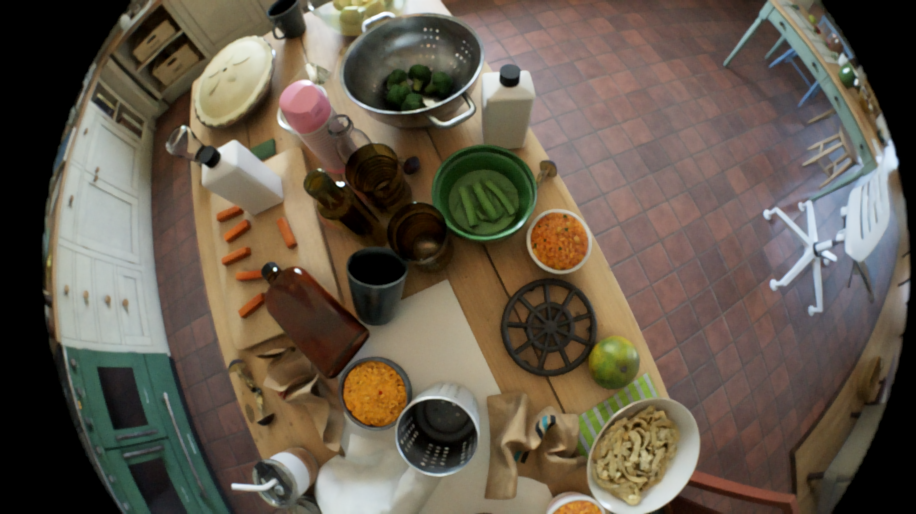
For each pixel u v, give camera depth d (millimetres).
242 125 595
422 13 493
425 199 552
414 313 513
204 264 534
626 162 1543
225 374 1347
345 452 468
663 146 1565
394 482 432
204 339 1380
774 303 1391
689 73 1681
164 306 1413
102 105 1006
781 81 1723
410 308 514
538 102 1612
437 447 471
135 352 1040
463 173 511
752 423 1269
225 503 1169
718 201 1504
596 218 1485
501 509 449
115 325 978
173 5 1018
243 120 582
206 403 1314
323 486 420
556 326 490
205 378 1340
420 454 395
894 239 1465
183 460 1030
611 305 515
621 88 1639
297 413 482
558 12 1768
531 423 466
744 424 1271
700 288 1415
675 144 1568
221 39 1534
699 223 1479
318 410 452
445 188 496
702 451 1256
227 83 520
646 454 423
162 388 1128
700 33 1776
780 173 1547
